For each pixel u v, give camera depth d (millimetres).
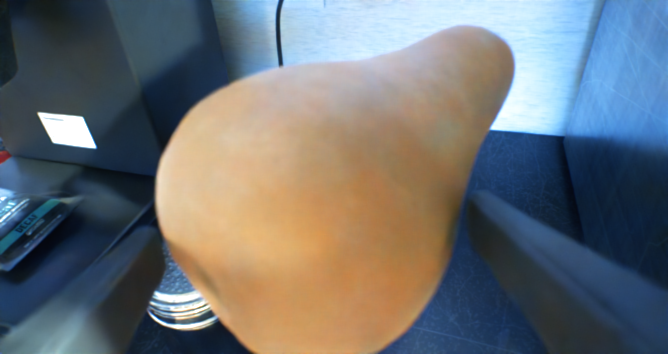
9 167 597
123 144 533
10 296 414
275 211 71
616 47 421
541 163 575
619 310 55
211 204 75
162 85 507
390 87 89
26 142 589
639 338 51
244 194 72
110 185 547
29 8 452
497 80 120
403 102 88
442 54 113
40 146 585
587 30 538
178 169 82
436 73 105
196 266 90
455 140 95
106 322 72
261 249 74
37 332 62
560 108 603
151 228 98
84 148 560
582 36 543
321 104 77
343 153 73
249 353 329
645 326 52
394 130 80
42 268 440
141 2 459
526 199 520
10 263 433
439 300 415
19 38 481
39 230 469
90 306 69
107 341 72
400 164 77
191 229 80
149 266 92
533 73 586
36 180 567
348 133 75
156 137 511
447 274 439
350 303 73
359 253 72
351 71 90
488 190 538
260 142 73
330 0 609
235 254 76
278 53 557
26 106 545
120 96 487
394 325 81
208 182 75
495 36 131
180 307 269
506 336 380
